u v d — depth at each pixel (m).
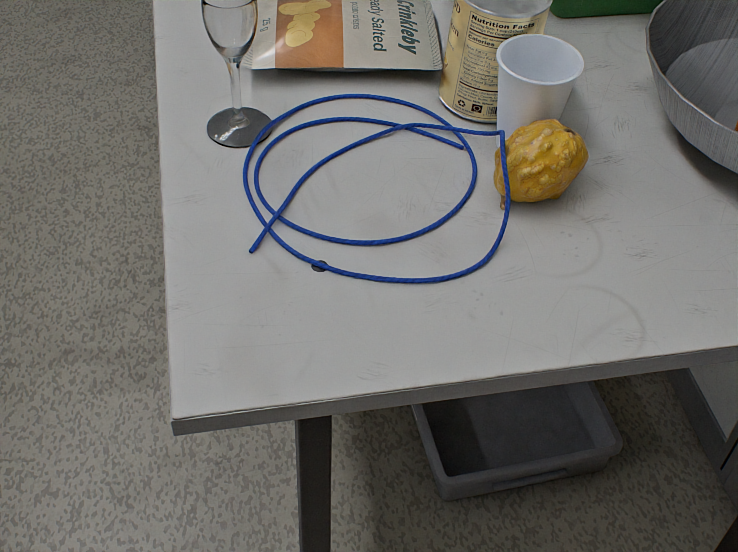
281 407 0.602
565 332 0.654
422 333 0.648
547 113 0.739
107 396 1.521
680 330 0.659
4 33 2.264
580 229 0.730
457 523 1.384
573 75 0.719
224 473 1.428
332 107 0.830
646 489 1.437
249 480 1.421
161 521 1.367
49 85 2.120
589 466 1.434
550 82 0.711
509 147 0.720
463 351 0.638
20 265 1.720
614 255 0.711
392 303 0.667
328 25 0.856
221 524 1.368
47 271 1.712
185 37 0.901
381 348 0.637
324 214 0.730
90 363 1.567
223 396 0.604
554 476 1.412
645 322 0.663
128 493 1.398
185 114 0.814
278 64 0.839
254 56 0.846
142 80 2.148
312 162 0.775
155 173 1.918
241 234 0.711
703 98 0.838
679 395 1.556
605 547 1.366
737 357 0.663
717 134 0.705
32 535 1.344
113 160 1.942
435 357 0.633
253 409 0.600
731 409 1.401
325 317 0.655
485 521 1.388
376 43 0.849
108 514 1.372
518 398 1.545
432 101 0.842
